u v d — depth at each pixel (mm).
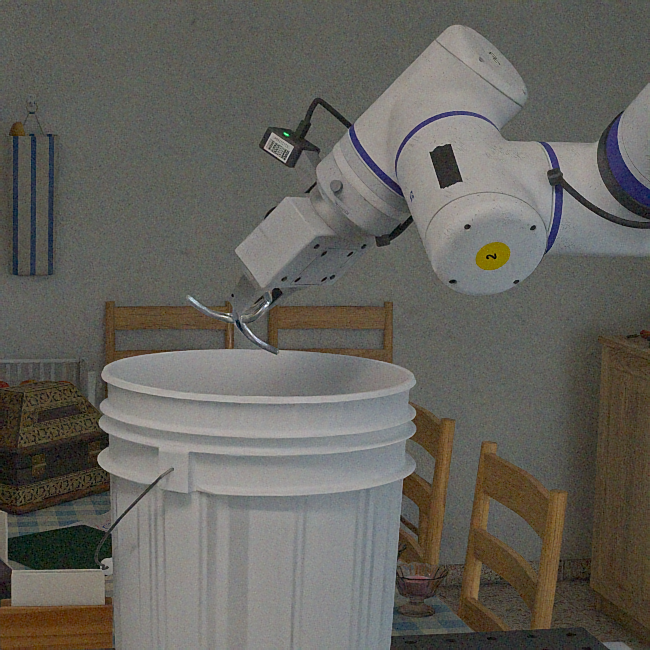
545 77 4833
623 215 1299
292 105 4658
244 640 1400
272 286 1450
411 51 4723
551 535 2262
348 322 4761
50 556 2455
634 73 4900
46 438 2765
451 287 1295
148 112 4561
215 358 1645
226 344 4666
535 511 2365
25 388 2815
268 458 1374
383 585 1472
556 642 1817
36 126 4491
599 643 1817
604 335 4659
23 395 2765
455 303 4857
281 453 1369
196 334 4678
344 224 1441
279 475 1378
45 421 2779
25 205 4398
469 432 4922
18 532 2598
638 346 4430
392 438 1445
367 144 1401
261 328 4722
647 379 4353
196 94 4587
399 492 1487
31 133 4490
